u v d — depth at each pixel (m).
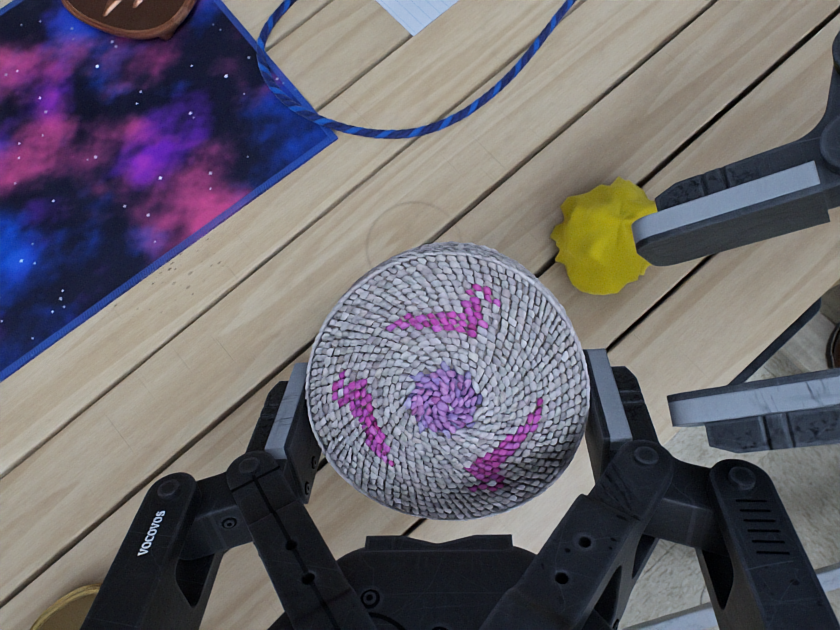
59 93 0.382
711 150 0.351
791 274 0.331
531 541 0.307
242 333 0.341
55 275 0.353
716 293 0.331
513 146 0.359
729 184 0.133
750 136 0.352
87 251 0.355
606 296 0.334
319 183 0.360
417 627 0.112
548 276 0.339
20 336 0.345
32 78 0.385
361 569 0.123
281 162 0.362
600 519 0.119
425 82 0.372
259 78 0.376
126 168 0.366
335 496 0.317
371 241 0.350
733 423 0.126
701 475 0.137
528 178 0.353
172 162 0.366
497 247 0.344
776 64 0.374
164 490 0.143
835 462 1.154
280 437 0.157
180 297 0.348
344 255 0.349
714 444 0.128
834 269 0.331
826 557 1.117
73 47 0.389
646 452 0.136
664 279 0.335
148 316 0.347
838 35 0.120
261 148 0.365
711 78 0.362
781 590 0.109
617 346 0.328
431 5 0.385
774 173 0.128
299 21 0.388
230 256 0.352
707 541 0.135
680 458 1.171
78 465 0.329
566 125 0.365
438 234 0.354
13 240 0.359
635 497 0.128
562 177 0.352
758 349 0.323
